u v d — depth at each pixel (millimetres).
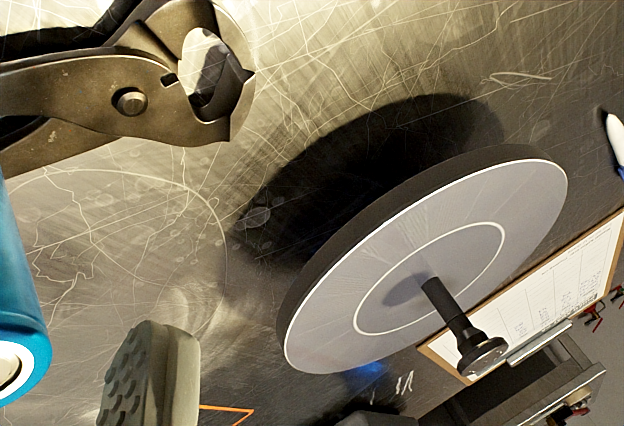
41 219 172
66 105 133
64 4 126
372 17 173
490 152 206
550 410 1930
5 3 120
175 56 138
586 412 2379
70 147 148
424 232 215
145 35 133
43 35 129
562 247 467
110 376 91
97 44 137
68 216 176
